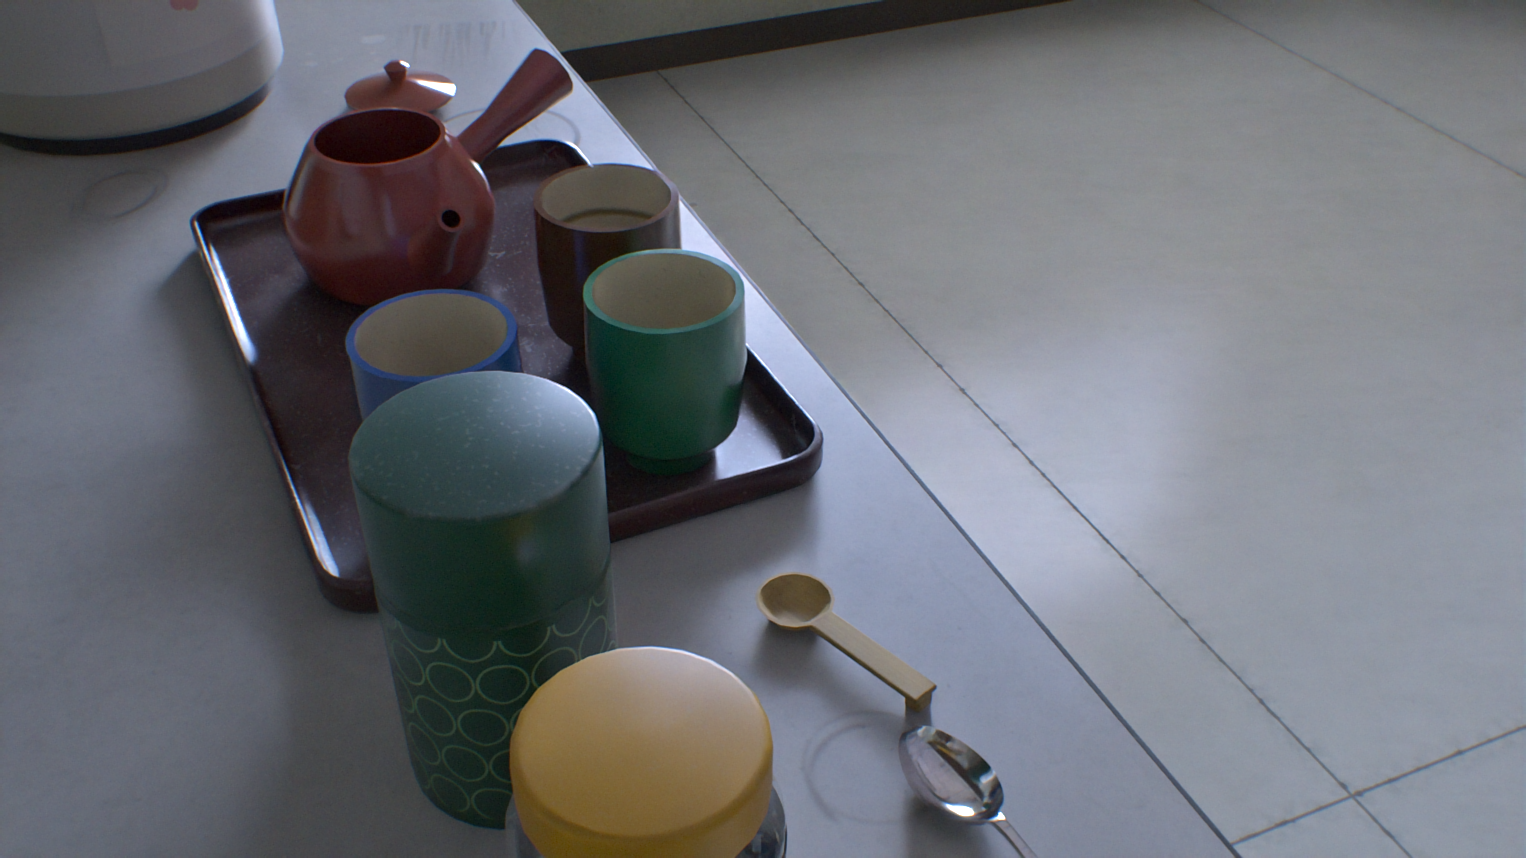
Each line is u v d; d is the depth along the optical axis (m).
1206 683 1.671
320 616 0.558
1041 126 2.834
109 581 0.573
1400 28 3.240
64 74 0.825
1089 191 2.621
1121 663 1.695
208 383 0.680
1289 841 1.497
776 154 2.732
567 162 0.846
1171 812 0.486
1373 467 1.989
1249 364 2.186
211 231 0.781
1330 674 1.683
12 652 0.542
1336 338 2.243
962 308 2.306
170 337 0.711
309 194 0.688
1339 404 2.106
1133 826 0.482
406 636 0.431
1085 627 1.742
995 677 0.534
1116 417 2.078
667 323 0.631
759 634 0.551
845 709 0.522
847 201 2.587
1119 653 1.708
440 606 0.415
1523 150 2.761
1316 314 2.298
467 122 0.904
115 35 0.819
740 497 0.605
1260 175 2.674
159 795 0.489
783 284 2.361
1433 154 2.746
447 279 0.712
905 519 0.605
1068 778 0.497
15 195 0.826
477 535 0.396
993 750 0.507
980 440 2.033
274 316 0.717
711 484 0.595
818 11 3.109
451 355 0.602
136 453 0.637
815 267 2.405
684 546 0.591
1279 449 2.020
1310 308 2.312
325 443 0.636
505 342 0.554
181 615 0.558
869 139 2.785
